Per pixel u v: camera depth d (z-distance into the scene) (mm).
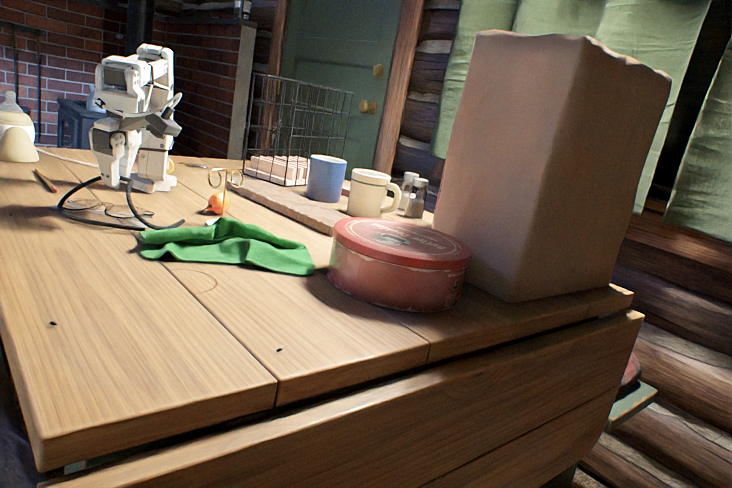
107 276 571
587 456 1599
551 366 717
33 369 387
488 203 760
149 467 358
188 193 1003
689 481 1401
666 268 1415
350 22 2341
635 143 825
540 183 692
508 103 733
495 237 747
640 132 823
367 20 2255
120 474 347
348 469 492
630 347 910
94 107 2897
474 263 780
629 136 800
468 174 781
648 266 1450
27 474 666
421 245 675
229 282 620
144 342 455
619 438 1535
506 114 735
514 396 672
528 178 705
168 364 430
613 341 844
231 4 3269
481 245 769
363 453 500
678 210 1239
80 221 716
